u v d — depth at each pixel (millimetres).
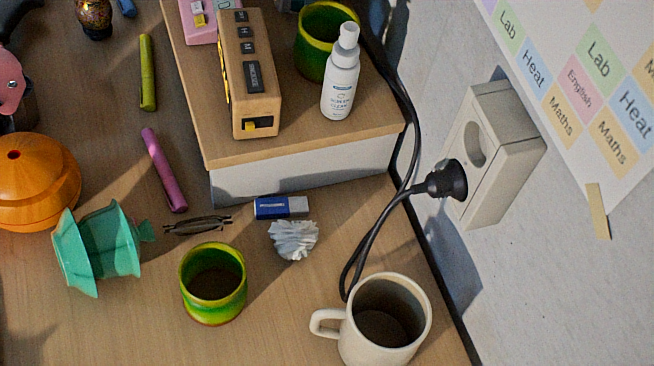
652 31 411
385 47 812
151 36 925
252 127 692
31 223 713
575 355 563
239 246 773
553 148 530
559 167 528
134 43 916
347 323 653
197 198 800
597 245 504
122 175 806
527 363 642
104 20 878
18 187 690
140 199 792
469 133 589
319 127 743
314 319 667
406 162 822
